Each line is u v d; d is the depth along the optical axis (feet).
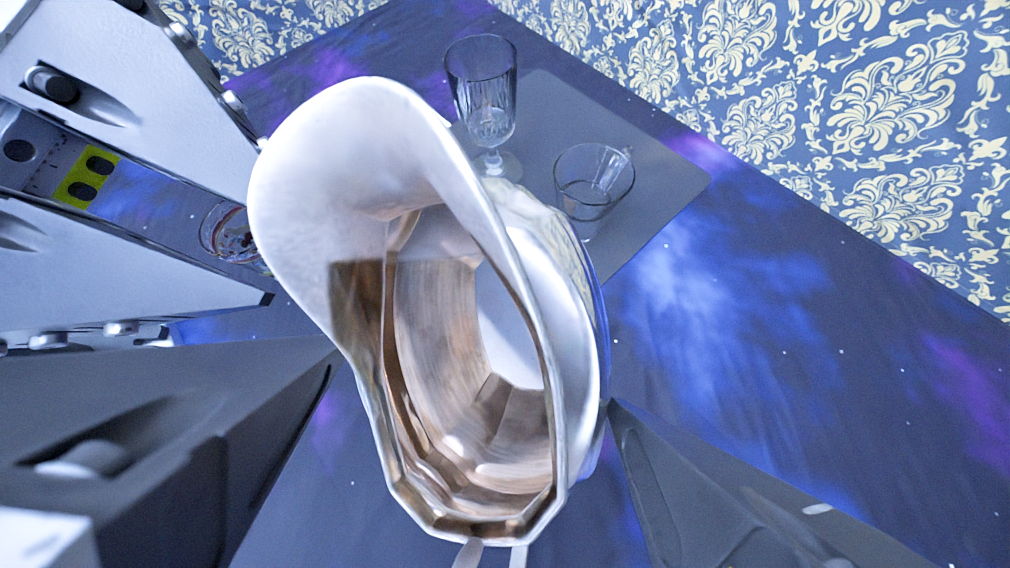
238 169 0.300
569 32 1.837
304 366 0.208
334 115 0.196
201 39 1.788
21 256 0.247
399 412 0.348
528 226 0.246
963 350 1.156
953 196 1.092
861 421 1.083
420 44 2.023
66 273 0.257
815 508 0.209
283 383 0.180
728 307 1.260
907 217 1.215
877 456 1.042
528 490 0.336
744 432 1.087
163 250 0.301
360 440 1.135
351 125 0.199
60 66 0.255
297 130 0.195
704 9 1.297
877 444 1.055
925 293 1.244
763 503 0.203
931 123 1.031
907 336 1.184
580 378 0.239
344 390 1.206
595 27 1.699
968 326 1.188
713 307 1.263
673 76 1.549
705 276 1.316
